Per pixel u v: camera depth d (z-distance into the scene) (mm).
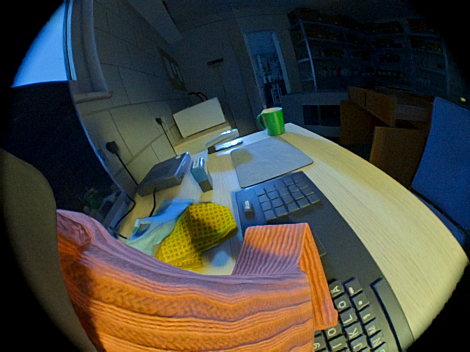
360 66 2097
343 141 1360
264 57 5068
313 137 411
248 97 2271
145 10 518
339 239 134
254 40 3188
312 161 303
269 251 143
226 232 206
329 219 162
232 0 1070
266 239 156
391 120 427
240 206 238
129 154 471
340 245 127
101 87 337
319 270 108
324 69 1935
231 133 499
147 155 610
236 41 1407
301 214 187
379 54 1566
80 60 188
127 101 500
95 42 206
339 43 1591
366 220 147
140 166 531
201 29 1502
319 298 82
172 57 1532
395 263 76
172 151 934
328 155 309
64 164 101
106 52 299
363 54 1609
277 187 246
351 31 1352
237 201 251
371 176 205
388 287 54
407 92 597
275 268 118
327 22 1275
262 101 1515
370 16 887
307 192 213
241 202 246
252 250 152
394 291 51
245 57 1380
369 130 1132
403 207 124
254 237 164
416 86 1044
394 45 967
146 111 680
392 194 153
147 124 670
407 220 105
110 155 352
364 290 70
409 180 504
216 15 1390
